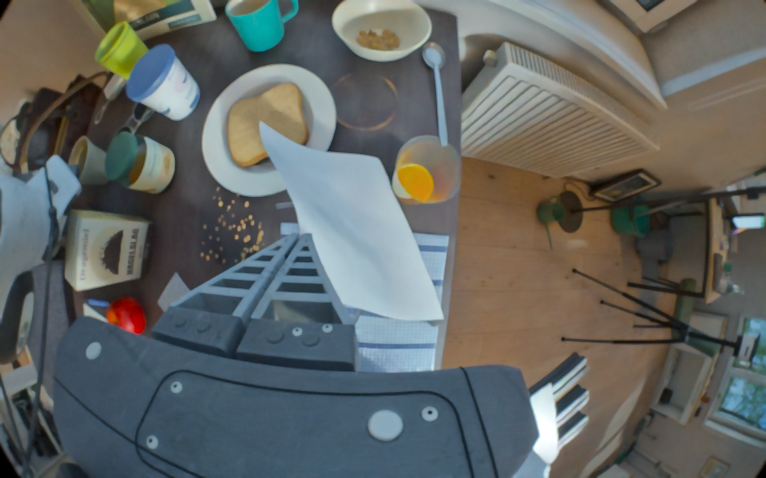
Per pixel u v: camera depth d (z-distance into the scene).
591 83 0.475
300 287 0.082
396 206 0.314
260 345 0.053
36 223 0.065
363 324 0.349
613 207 0.918
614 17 0.351
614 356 1.337
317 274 0.091
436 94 0.370
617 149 0.603
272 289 0.075
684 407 1.036
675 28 0.213
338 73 0.350
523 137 0.733
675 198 0.557
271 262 0.093
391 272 0.253
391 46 0.349
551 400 0.345
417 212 0.363
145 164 0.235
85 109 0.286
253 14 0.242
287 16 0.309
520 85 0.462
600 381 1.317
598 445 1.367
